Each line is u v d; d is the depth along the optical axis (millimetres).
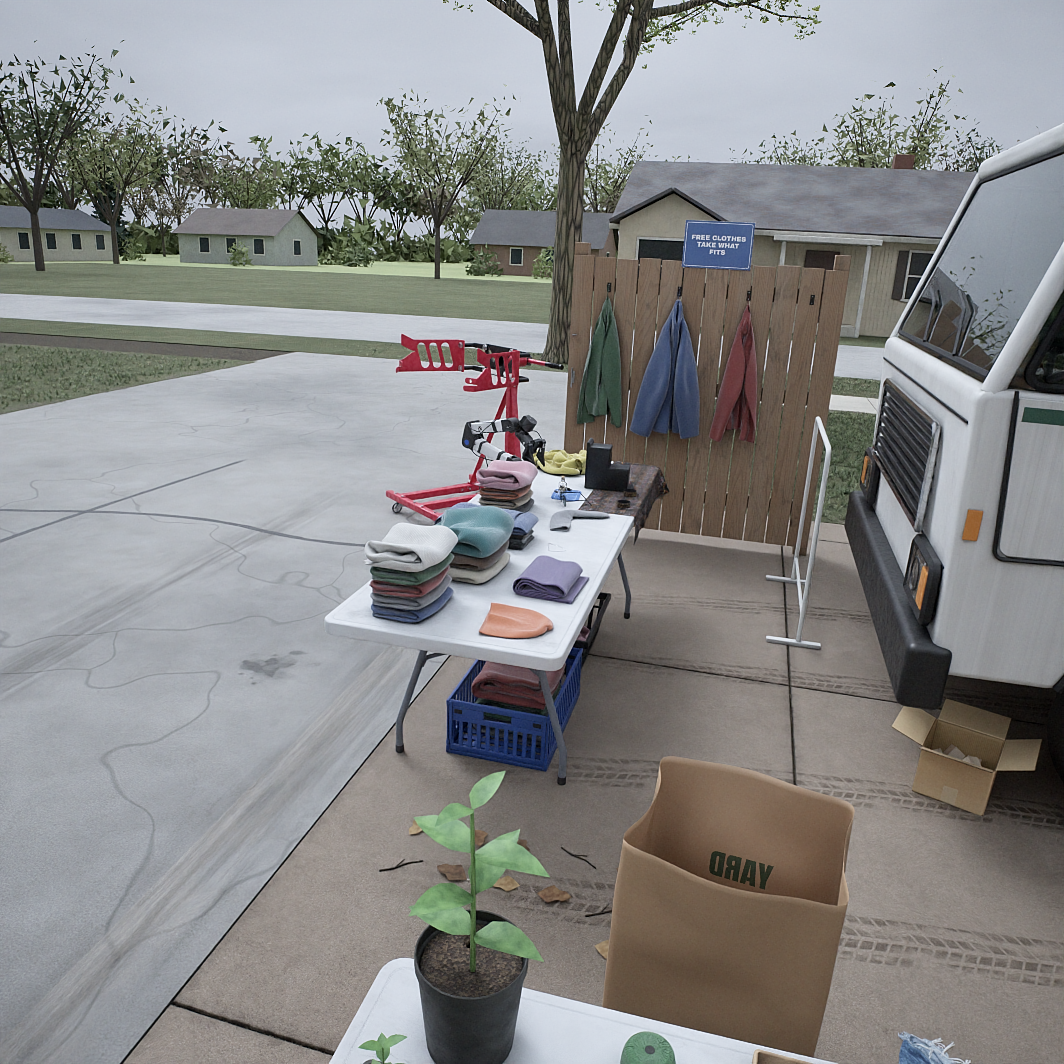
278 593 4527
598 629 4231
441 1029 1102
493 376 12734
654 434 5487
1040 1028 2062
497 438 8519
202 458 7249
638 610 4522
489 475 3543
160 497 6106
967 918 2431
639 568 5134
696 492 5531
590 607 2764
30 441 7600
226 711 3364
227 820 2725
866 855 2691
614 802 2915
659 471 4517
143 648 3845
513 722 3049
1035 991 2175
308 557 5067
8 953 2150
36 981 2073
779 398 5208
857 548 4077
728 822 1801
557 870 2576
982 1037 2036
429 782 2979
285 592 4544
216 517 5720
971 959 2280
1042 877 2607
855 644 4223
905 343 3896
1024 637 2627
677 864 1867
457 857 2613
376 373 12534
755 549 5568
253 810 2781
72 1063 1865
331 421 8992
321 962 2194
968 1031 2053
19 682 3491
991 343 2935
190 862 2527
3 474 6517
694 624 4378
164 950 2199
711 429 5307
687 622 4399
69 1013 1991
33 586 4459
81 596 4365
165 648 3856
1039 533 2514
